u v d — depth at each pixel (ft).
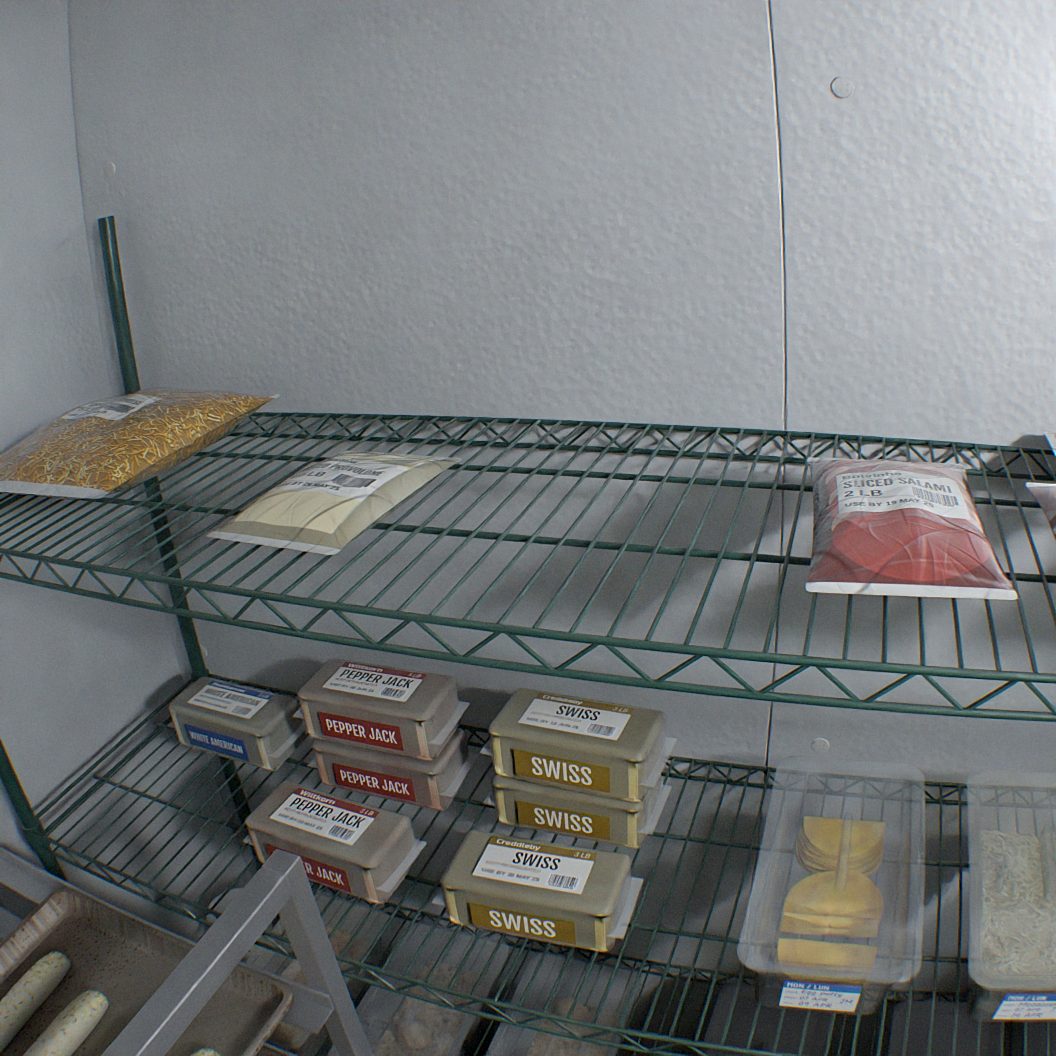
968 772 3.453
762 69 2.723
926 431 3.012
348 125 3.311
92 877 4.181
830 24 2.574
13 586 3.734
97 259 4.011
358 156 3.351
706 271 3.081
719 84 2.796
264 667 4.647
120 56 3.522
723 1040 2.436
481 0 2.937
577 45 2.901
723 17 2.690
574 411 3.469
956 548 1.912
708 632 3.637
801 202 2.866
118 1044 1.576
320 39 3.197
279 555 4.289
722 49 2.740
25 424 3.751
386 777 3.605
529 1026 2.676
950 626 3.250
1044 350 2.737
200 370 4.032
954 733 3.411
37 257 3.689
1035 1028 3.203
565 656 3.928
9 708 3.702
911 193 2.713
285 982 2.389
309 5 3.149
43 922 2.576
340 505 2.446
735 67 2.752
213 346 3.952
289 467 4.058
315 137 3.378
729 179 2.922
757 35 2.678
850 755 3.626
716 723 3.795
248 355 3.901
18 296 3.614
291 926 2.241
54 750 3.979
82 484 2.711
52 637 3.983
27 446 2.953
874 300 2.906
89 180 3.849
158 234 3.825
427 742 3.486
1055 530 2.023
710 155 2.910
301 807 3.302
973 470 2.931
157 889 3.191
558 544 2.409
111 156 3.751
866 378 3.023
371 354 3.680
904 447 3.065
